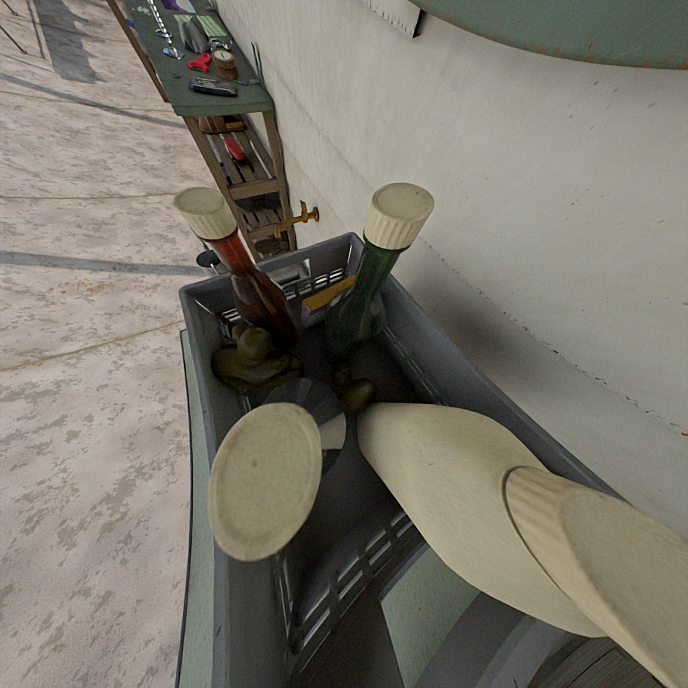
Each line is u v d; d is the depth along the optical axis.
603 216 0.199
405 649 0.239
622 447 0.258
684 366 0.200
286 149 0.853
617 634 0.076
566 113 0.203
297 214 1.046
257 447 0.054
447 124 0.273
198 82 0.749
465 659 0.135
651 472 0.253
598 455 0.276
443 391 0.259
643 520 0.083
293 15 0.516
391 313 0.292
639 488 0.266
